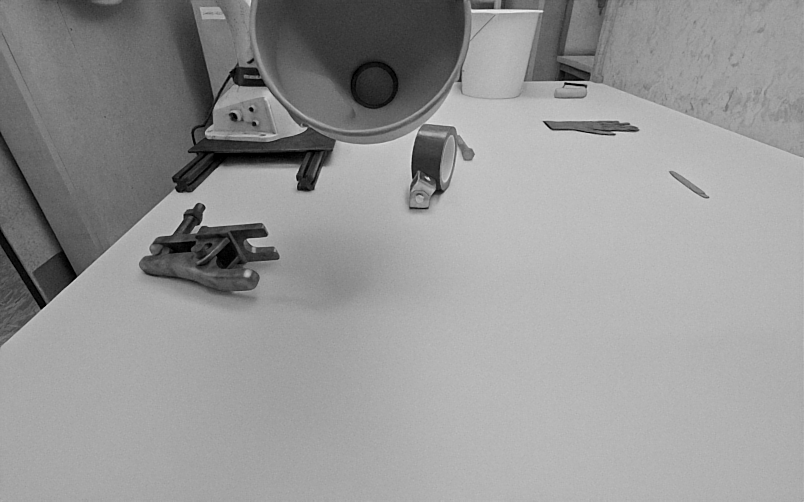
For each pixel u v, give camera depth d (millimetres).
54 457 297
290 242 562
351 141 292
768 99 933
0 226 1281
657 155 873
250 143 837
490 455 297
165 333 408
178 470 289
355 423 320
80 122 1427
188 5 2192
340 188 724
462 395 343
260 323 420
